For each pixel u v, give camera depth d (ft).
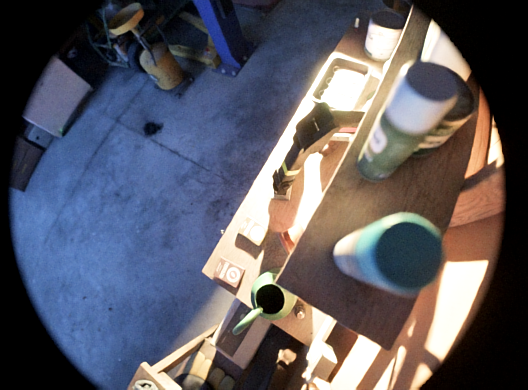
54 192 8.234
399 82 0.664
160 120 7.771
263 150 6.505
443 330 1.075
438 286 1.385
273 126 6.646
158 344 5.656
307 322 2.587
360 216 1.245
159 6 9.177
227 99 7.324
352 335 2.441
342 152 3.053
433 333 1.153
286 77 7.037
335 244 1.236
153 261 6.349
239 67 7.506
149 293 6.112
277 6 8.159
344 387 1.817
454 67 1.117
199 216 6.399
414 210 1.184
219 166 6.696
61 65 7.285
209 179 6.653
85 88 8.719
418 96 0.616
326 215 1.290
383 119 0.833
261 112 6.878
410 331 1.414
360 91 3.099
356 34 3.557
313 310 2.609
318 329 2.537
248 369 4.243
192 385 4.126
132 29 5.614
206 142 7.040
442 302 1.243
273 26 7.853
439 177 1.194
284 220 2.983
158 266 6.271
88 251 7.008
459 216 1.372
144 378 2.742
